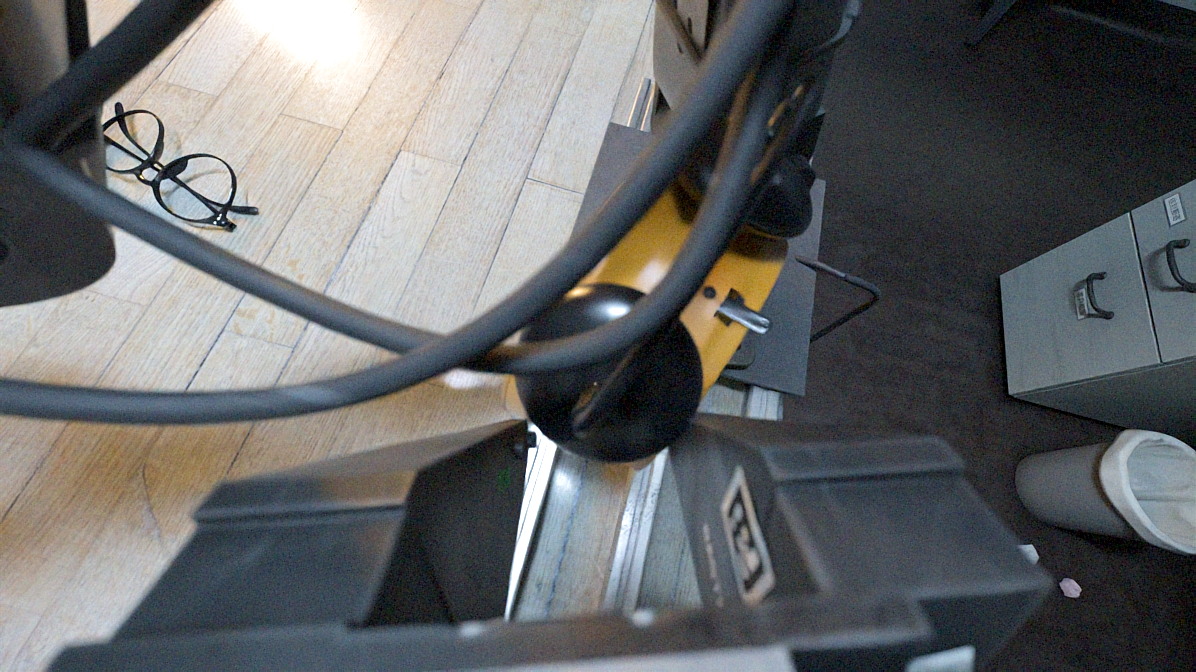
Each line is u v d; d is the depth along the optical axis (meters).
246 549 0.052
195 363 0.302
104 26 0.387
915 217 1.518
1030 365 1.245
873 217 1.499
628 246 0.123
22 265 0.108
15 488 0.268
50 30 0.080
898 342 1.349
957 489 0.057
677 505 0.303
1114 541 1.212
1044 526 1.206
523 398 0.116
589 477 0.304
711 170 0.115
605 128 0.406
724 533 0.082
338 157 0.367
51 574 0.255
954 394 1.310
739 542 0.072
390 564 0.051
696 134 0.055
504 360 0.076
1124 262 1.078
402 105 0.391
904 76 1.750
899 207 1.526
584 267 0.062
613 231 0.060
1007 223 1.552
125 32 0.067
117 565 0.260
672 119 0.055
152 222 0.079
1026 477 1.207
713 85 0.052
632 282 0.126
